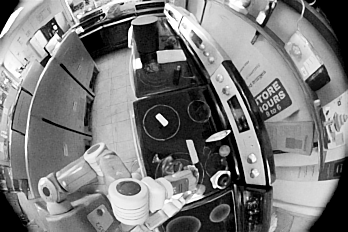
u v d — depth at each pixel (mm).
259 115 388
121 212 81
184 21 801
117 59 2097
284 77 525
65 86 917
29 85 685
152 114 664
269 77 686
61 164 625
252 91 940
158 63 829
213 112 678
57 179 128
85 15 1253
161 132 624
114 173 144
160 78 769
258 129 369
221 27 1104
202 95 724
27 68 1598
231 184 496
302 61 190
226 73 515
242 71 1012
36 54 1553
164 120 632
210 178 521
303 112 371
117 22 1473
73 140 955
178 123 646
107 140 1447
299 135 285
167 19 1226
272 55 578
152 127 633
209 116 667
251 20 388
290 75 451
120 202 83
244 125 450
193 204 456
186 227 384
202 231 360
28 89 668
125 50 2221
